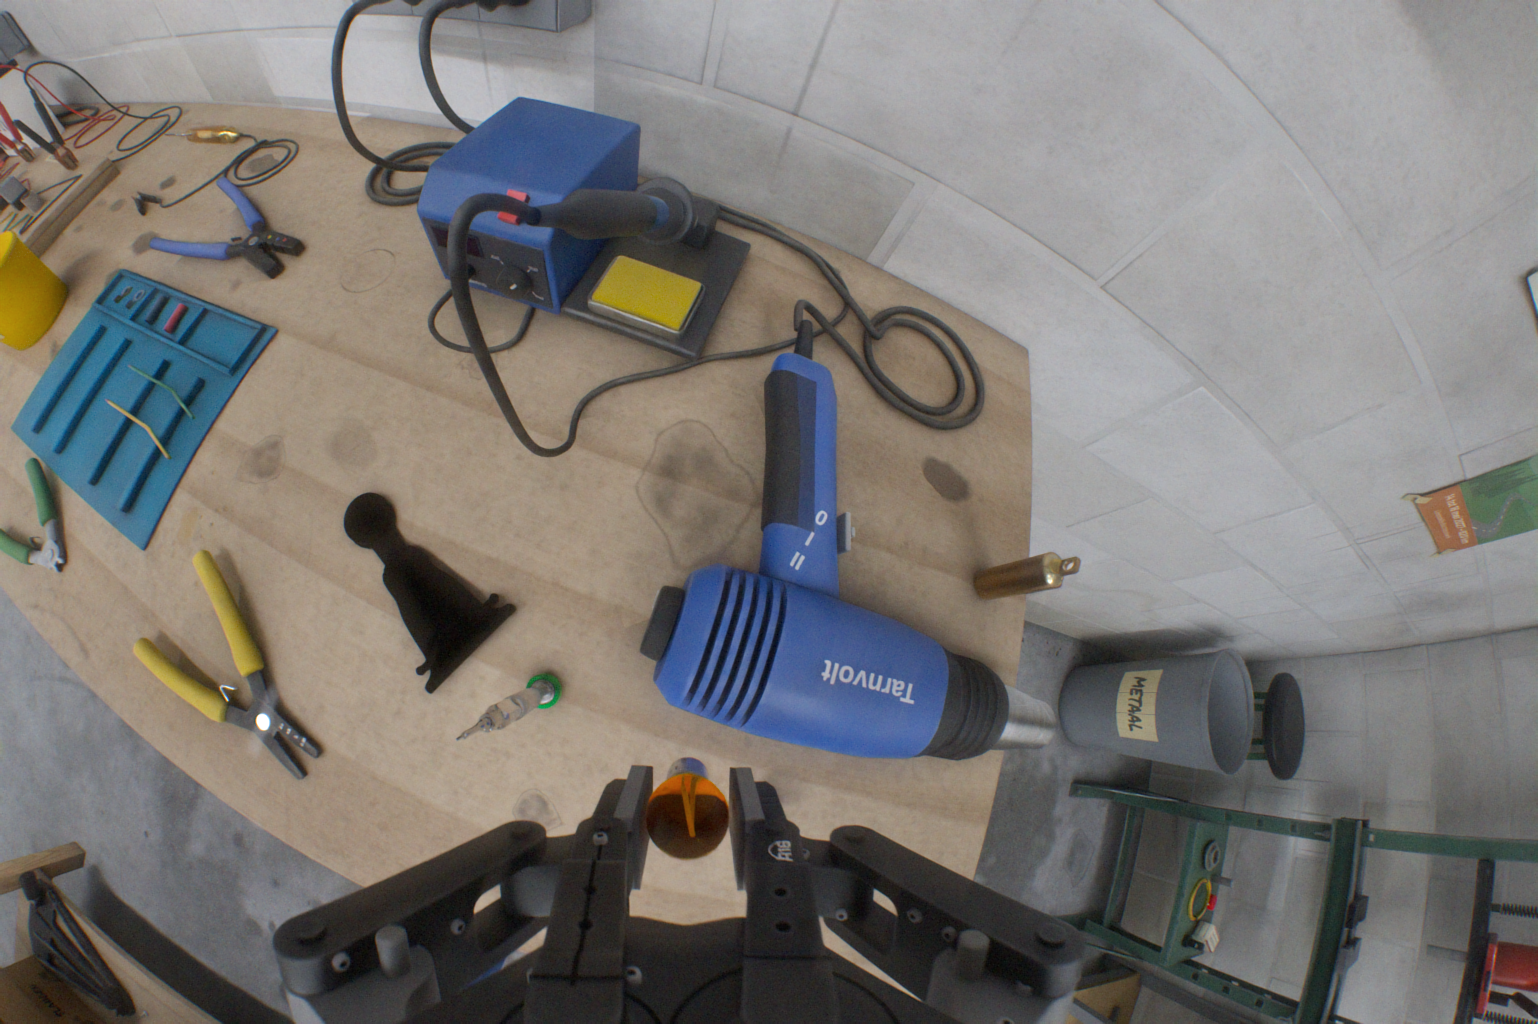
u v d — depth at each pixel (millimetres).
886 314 381
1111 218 277
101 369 191
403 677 216
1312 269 209
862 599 296
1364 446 297
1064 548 822
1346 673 741
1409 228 131
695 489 295
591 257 314
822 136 313
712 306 327
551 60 290
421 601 227
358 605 221
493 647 235
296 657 201
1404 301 169
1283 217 195
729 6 232
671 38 261
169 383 216
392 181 323
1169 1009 699
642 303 294
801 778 250
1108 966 955
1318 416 310
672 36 260
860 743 198
